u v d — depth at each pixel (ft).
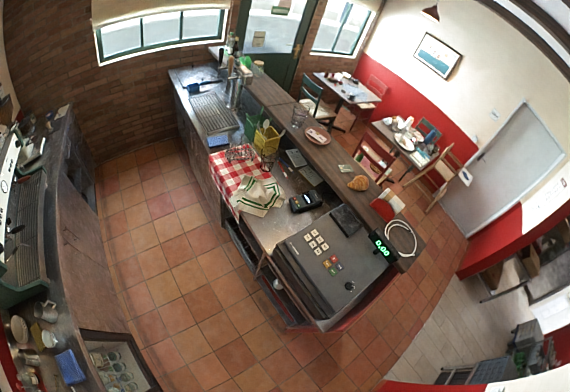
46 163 2.532
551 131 4.146
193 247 5.606
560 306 5.166
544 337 4.272
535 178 5.512
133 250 4.939
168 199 6.181
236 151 4.130
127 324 3.474
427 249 7.869
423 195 9.816
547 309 6.148
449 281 7.204
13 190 1.334
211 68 5.868
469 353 5.342
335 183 3.516
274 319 5.102
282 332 4.943
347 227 2.983
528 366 3.306
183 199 6.346
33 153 2.339
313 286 2.683
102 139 5.471
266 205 3.605
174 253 5.328
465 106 7.154
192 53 5.570
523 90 4.668
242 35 6.108
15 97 1.789
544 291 6.588
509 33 4.007
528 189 5.812
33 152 2.348
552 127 4.051
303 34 7.402
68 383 0.866
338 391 4.200
